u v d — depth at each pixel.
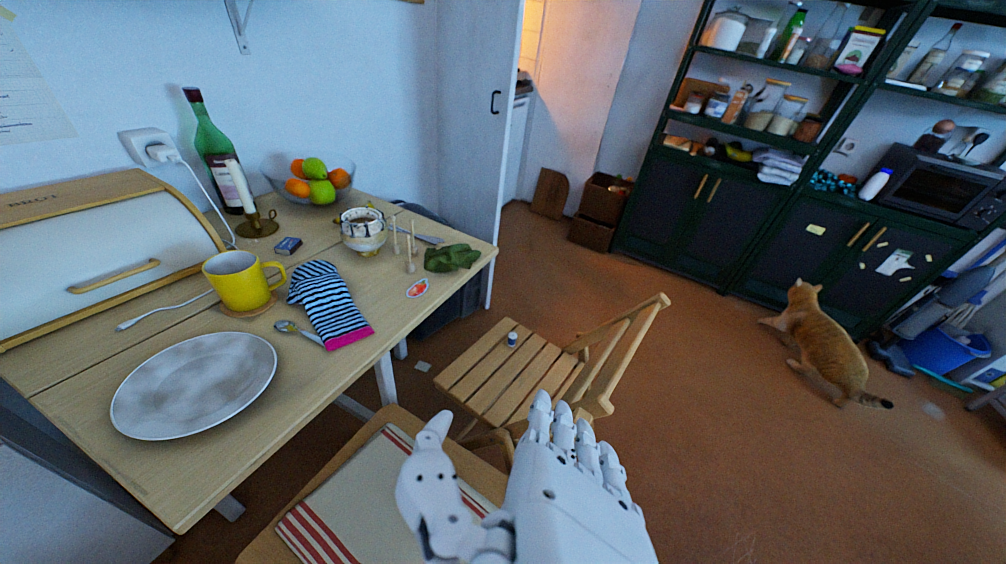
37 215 0.583
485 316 1.797
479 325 1.741
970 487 1.456
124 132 0.727
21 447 0.549
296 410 0.543
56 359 0.545
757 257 2.064
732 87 1.978
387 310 0.737
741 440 1.461
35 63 0.606
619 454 1.330
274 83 0.950
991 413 1.821
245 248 0.819
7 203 0.594
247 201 0.826
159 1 0.706
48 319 0.572
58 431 0.833
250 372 0.573
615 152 2.448
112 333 0.595
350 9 1.054
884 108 1.759
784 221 1.903
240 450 0.487
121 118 0.723
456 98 1.416
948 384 1.876
